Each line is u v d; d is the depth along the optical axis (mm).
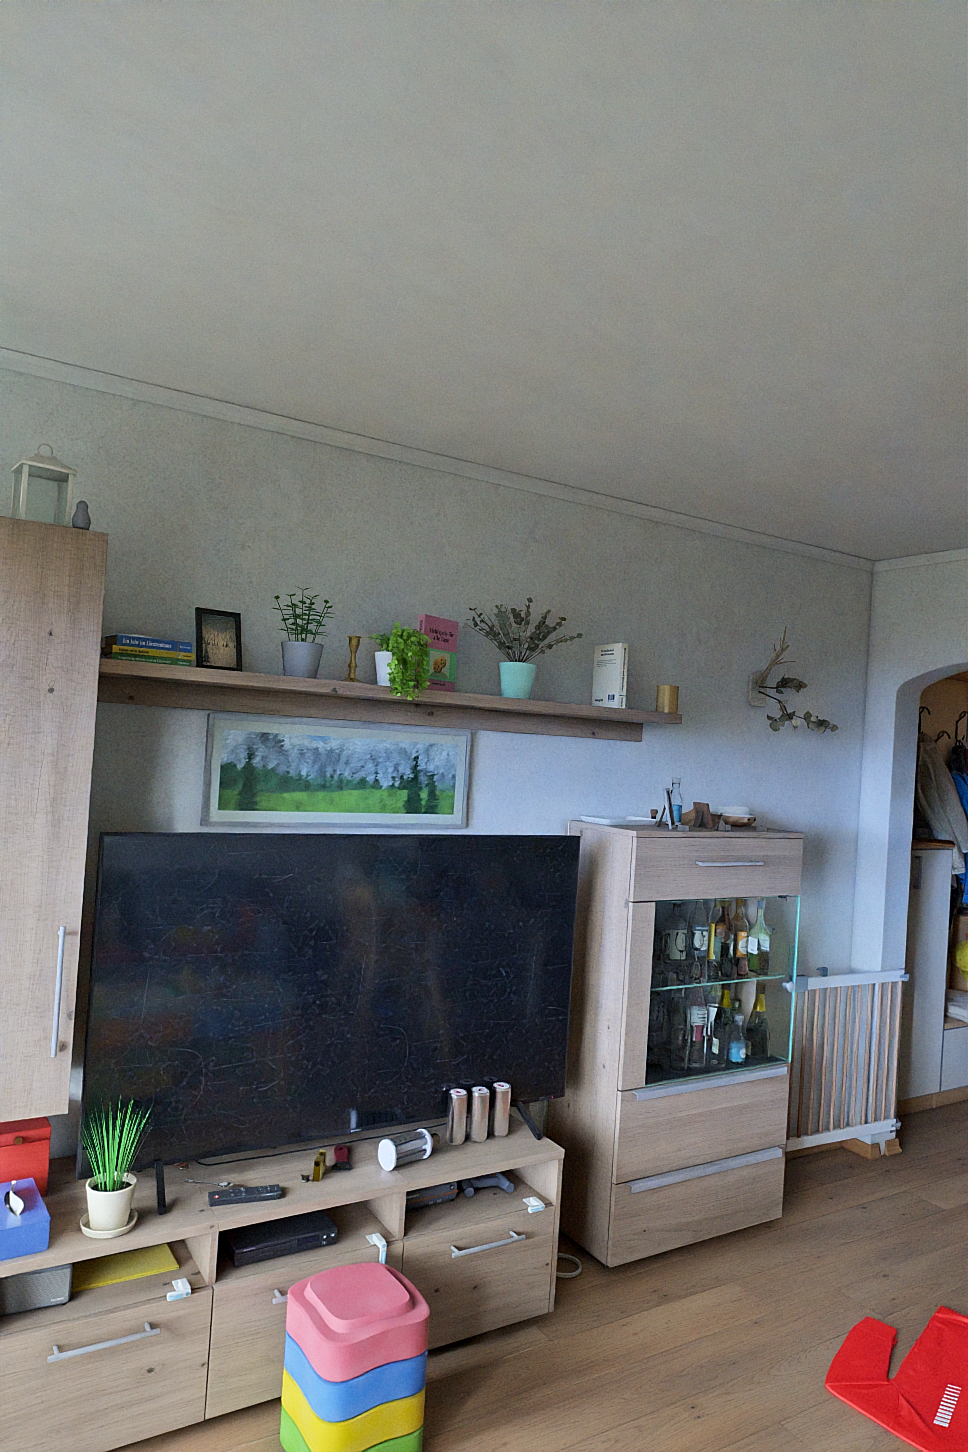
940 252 1703
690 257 1774
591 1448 2294
